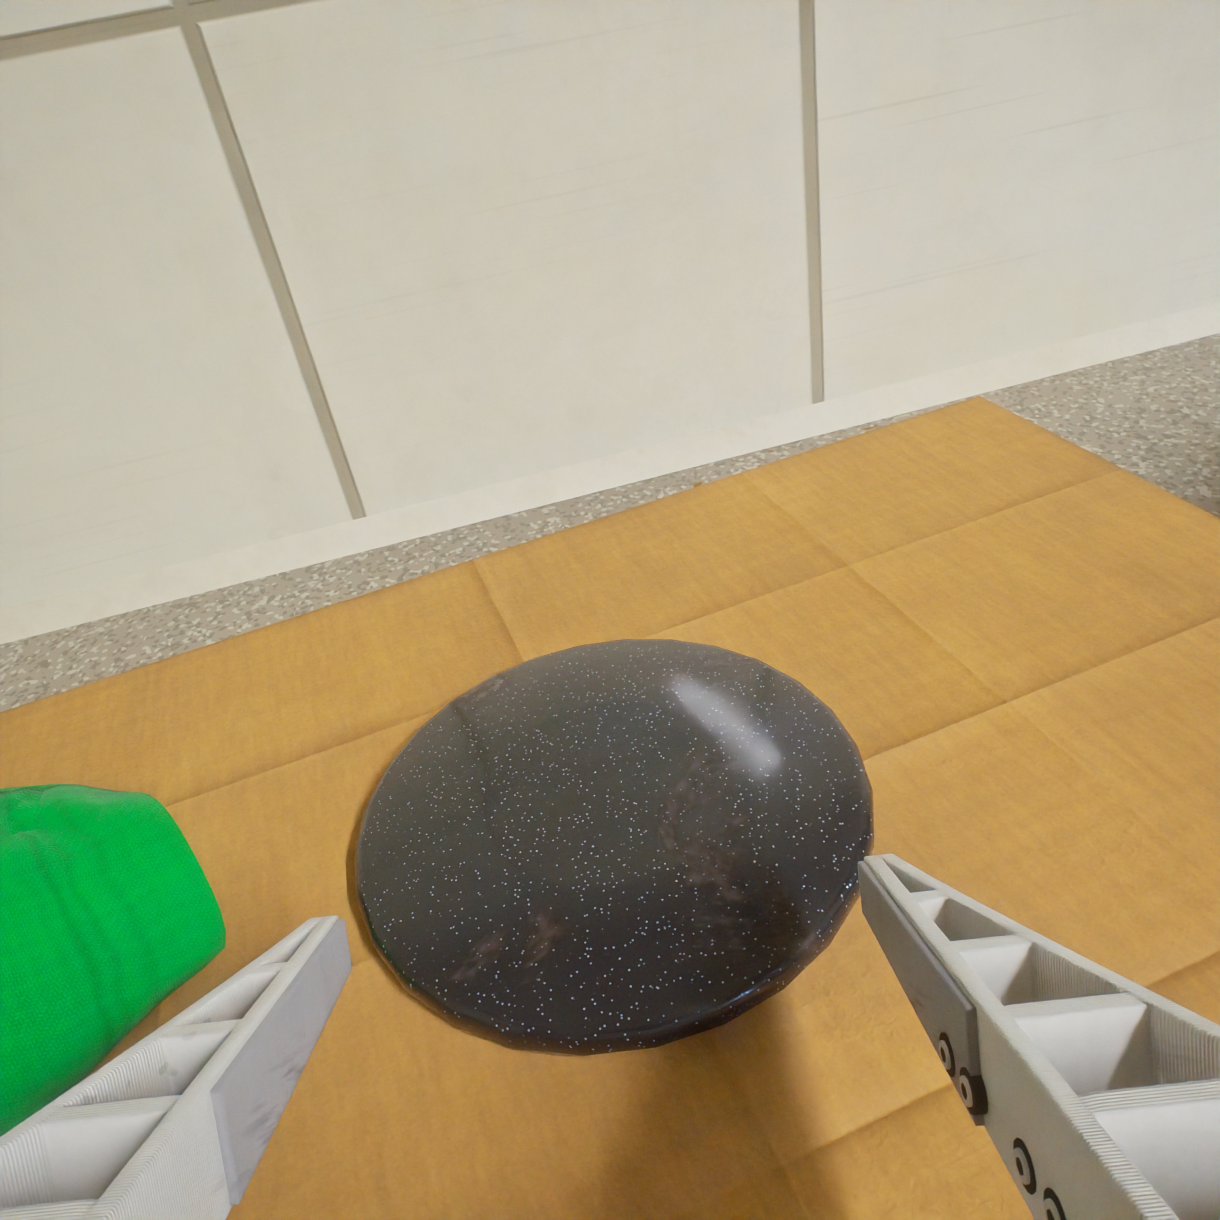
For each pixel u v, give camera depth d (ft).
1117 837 0.547
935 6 0.849
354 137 0.797
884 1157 0.431
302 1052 0.382
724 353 0.977
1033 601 0.726
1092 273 1.028
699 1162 0.441
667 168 0.868
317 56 0.761
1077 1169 0.240
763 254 0.932
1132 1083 0.296
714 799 0.576
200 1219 0.296
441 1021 0.518
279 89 0.766
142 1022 0.546
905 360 1.030
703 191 0.887
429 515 0.982
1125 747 0.599
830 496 0.892
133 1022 0.522
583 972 0.501
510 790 0.608
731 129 0.864
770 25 0.826
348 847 0.630
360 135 0.797
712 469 0.997
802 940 0.500
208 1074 0.317
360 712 0.741
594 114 0.830
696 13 0.808
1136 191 0.990
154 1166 0.274
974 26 0.866
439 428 0.947
